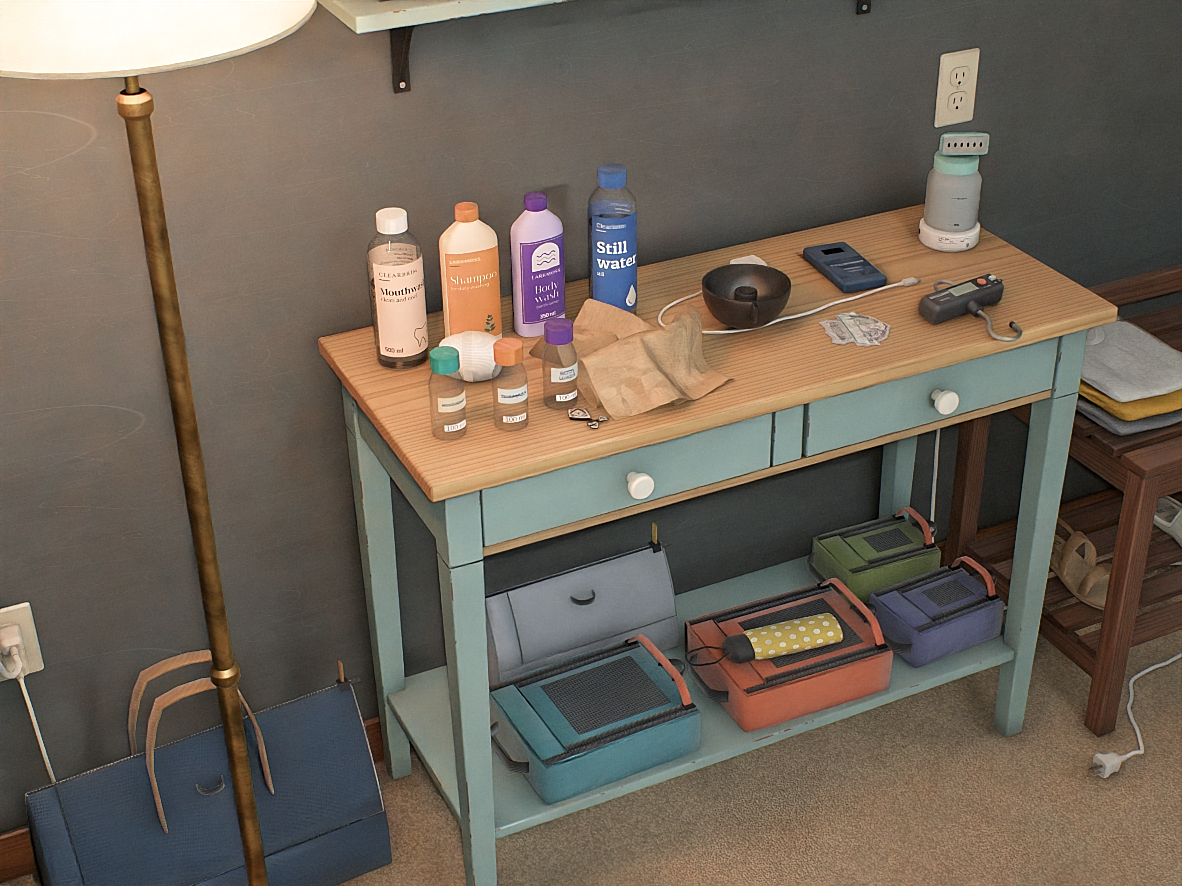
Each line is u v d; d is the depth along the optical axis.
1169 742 2.675
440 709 2.513
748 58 2.379
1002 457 2.990
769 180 2.492
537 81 2.251
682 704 2.394
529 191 2.323
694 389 2.120
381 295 2.124
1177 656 2.851
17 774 2.395
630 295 2.253
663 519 2.707
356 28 1.887
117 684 2.399
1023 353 2.302
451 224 2.294
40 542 2.244
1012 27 2.558
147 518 2.297
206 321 2.202
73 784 2.238
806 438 2.202
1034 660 2.858
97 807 2.247
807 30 2.400
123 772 2.265
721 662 2.485
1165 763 2.634
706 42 2.337
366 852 2.442
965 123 2.604
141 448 2.245
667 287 2.377
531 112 2.269
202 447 2.284
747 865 2.463
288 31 1.441
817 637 2.489
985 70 2.573
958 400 2.246
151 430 2.239
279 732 2.354
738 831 2.523
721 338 2.241
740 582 2.775
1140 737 2.678
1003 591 2.841
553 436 2.031
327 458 2.379
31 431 2.166
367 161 2.197
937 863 2.459
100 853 2.247
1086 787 2.591
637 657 2.498
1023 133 2.665
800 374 2.153
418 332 2.158
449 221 2.290
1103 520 2.973
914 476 2.914
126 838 2.262
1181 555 2.873
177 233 2.129
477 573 2.059
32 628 2.292
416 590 2.556
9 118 1.974
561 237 2.206
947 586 2.645
